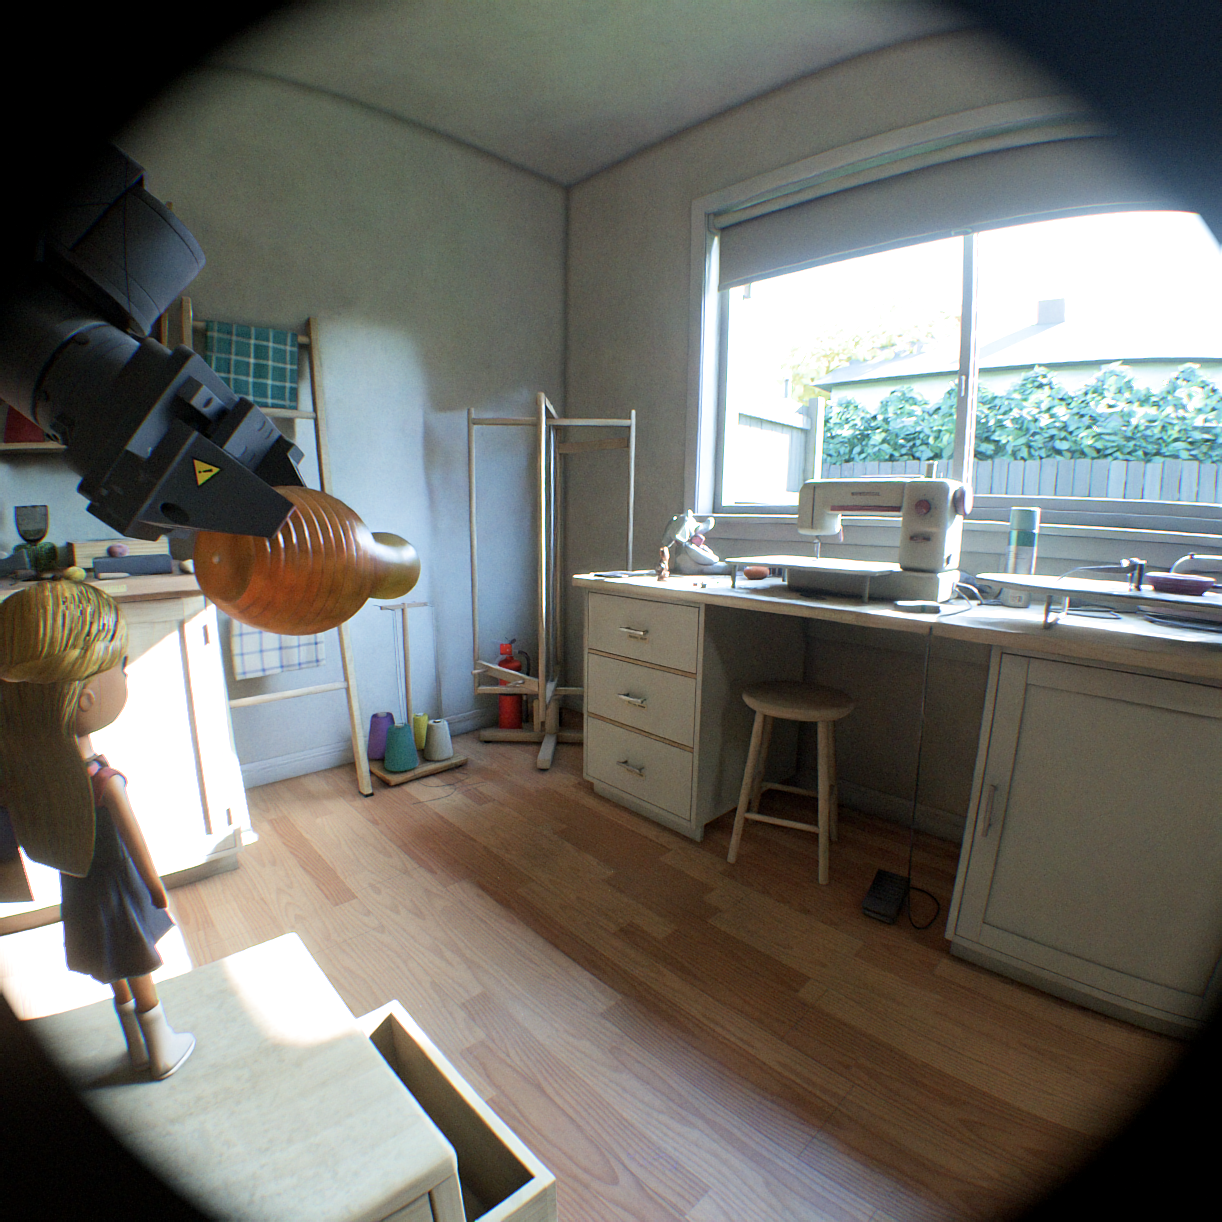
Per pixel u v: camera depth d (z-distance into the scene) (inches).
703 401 90.20
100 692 12.17
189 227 66.16
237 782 69.62
